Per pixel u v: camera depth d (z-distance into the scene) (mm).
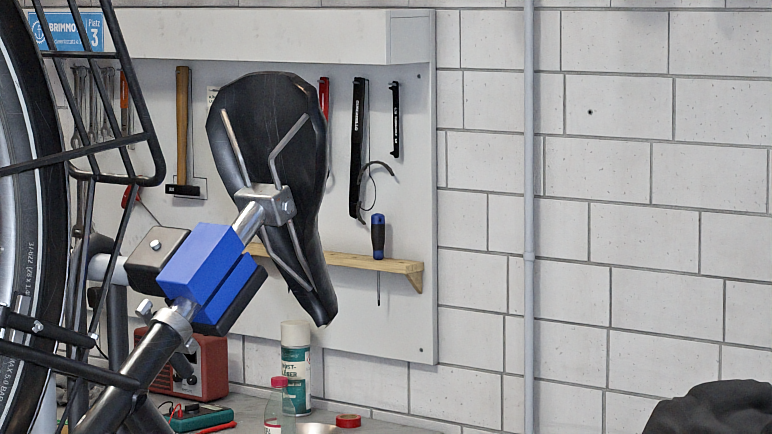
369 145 3918
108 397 1686
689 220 3458
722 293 3429
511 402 3775
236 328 4237
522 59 3666
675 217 3477
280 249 1894
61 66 1647
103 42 4212
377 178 3914
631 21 3493
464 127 3778
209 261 1751
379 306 3949
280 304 4138
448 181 3821
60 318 1609
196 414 3917
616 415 3611
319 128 1775
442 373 3885
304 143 1816
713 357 3456
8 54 1552
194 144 4262
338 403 4090
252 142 1862
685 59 3426
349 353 4049
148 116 1608
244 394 4241
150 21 4105
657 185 3495
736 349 3422
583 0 3559
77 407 1888
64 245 1627
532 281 3678
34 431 1971
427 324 3868
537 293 3703
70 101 1660
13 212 1578
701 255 3449
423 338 3879
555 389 3700
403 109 3848
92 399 4126
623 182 3544
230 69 4161
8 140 1567
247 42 3919
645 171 3509
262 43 3891
